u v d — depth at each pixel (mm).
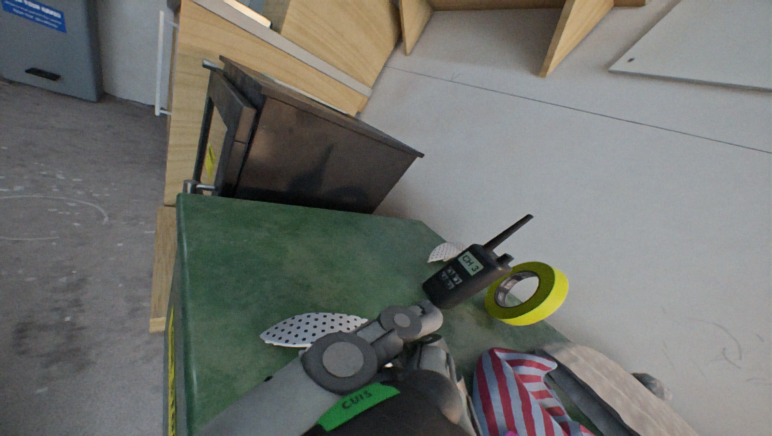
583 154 461
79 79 1497
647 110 403
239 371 160
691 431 292
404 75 815
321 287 262
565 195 478
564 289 290
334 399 61
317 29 715
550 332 395
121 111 1686
